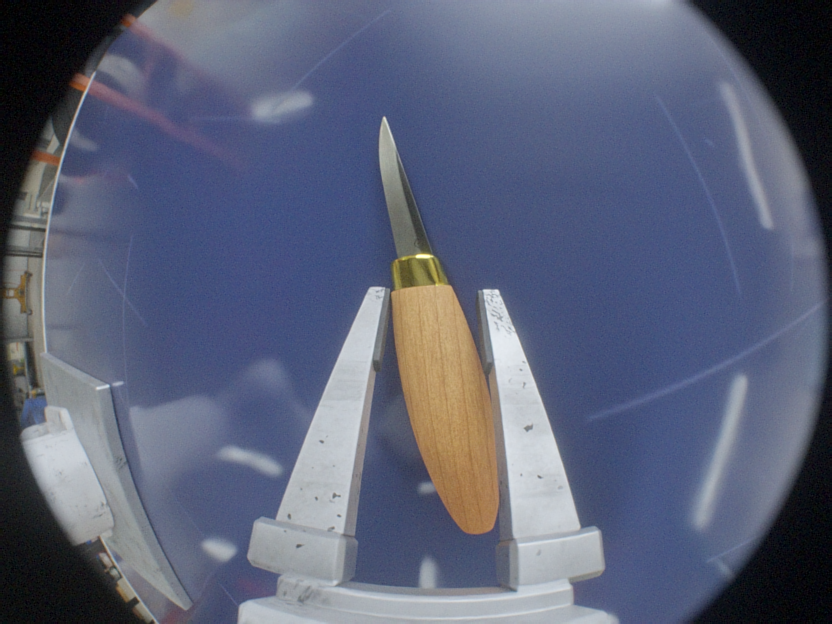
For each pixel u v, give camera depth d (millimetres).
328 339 127
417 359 98
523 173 110
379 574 130
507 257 113
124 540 175
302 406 131
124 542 177
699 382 98
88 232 174
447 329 99
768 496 82
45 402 501
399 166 114
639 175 101
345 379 80
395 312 106
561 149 107
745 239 89
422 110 116
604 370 108
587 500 110
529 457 63
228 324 137
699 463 98
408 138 118
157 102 151
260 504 141
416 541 125
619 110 100
